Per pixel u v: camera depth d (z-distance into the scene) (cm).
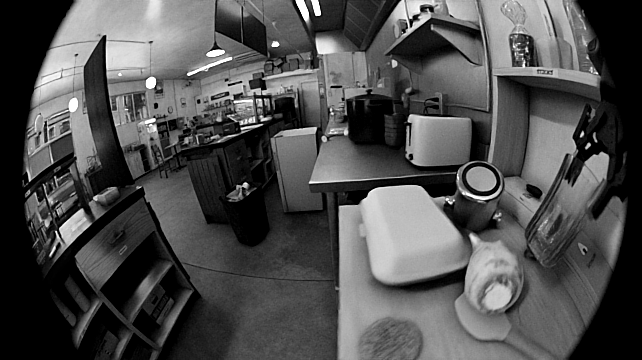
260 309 101.4
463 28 43.0
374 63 231.7
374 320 19.7
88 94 42.8
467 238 29.9
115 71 244.3
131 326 36.6
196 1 190.9
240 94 780.0
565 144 18.5
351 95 149.6
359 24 191.7
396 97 164.8
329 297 110.3
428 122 57.5
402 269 21.3
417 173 61.9
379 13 135.6
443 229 23.5
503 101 31.5
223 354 65.9
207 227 192.1
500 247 15.7
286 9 332.8
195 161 166.7
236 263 141.8
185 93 715.2
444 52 71.1
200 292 108.3
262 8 304.6
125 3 73.6
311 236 173.1
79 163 195.7
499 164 37.6
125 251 52.4
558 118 19.7
